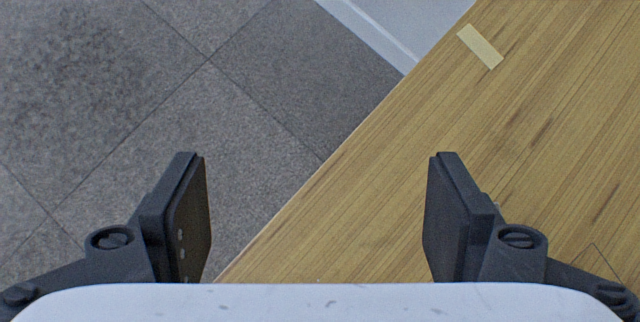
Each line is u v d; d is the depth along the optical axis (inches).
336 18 50.87
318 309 3.00
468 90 18.13
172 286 3.27
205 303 3.07
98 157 45.72
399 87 17.91
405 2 41.44
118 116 46.73
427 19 41.13
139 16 49.10
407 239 16.76
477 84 18.21
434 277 5.63
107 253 4.07
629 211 17.69
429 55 18.29
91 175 45.31
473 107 18.00
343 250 16.50
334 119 48.51
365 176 17.10
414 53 46.59
